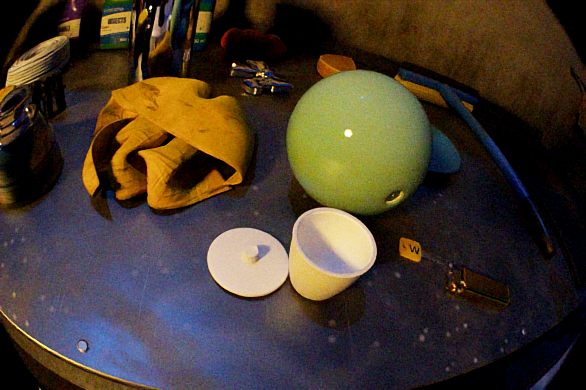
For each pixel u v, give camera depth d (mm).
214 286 188
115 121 232
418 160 196
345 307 199
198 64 444
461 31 599
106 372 121
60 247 168
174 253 197
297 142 214
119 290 164
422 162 200
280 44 505
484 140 439
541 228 308
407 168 194
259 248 210
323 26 609
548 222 373
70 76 349
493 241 294
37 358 381
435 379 164
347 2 567
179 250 200
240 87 407
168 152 220
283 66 511
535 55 605
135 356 137
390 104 188
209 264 192
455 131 509
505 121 723
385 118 185
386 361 172
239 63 479
